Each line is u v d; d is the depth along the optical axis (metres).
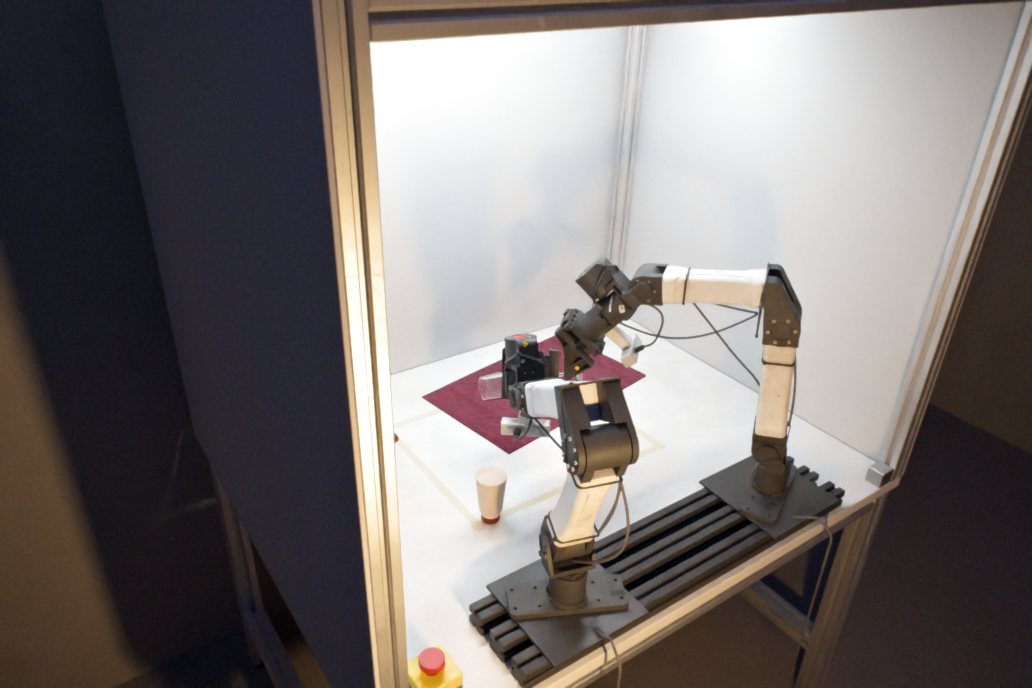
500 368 2.031
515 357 1.330
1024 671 2.150
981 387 3.141
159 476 1.851
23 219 1.465
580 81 1.949
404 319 1.948
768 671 2.128
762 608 2.072
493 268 2.043
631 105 2.026
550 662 1.186
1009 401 3.062
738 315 1.952
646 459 1.711
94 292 1.592
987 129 1.323
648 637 1.357
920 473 2.918
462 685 1.163
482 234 1.976
